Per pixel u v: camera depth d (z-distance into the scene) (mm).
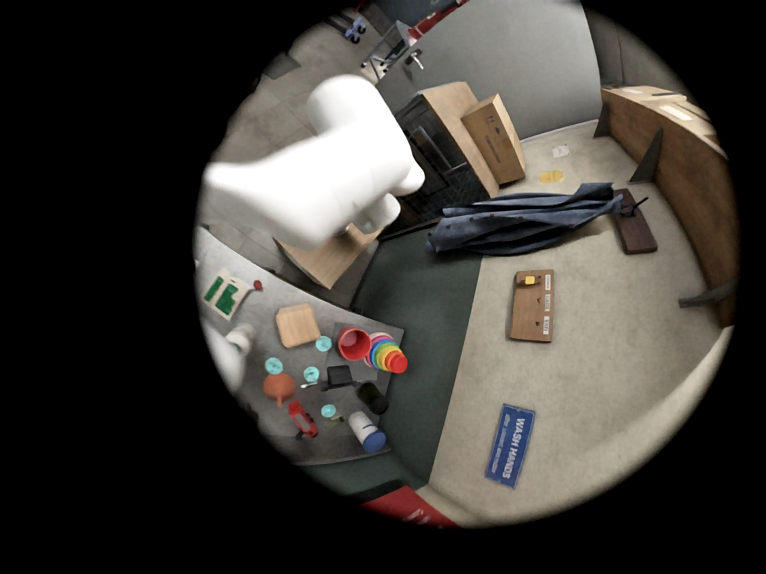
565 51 473
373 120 115
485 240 615
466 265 697
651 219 355
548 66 586
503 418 308
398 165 149
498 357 424
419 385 485
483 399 368
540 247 552
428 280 775
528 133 1048
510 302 504
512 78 711
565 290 428
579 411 239
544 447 221
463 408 374
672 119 189
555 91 714
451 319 585
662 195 353
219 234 379
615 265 375
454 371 461
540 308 426
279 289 298
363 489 147
